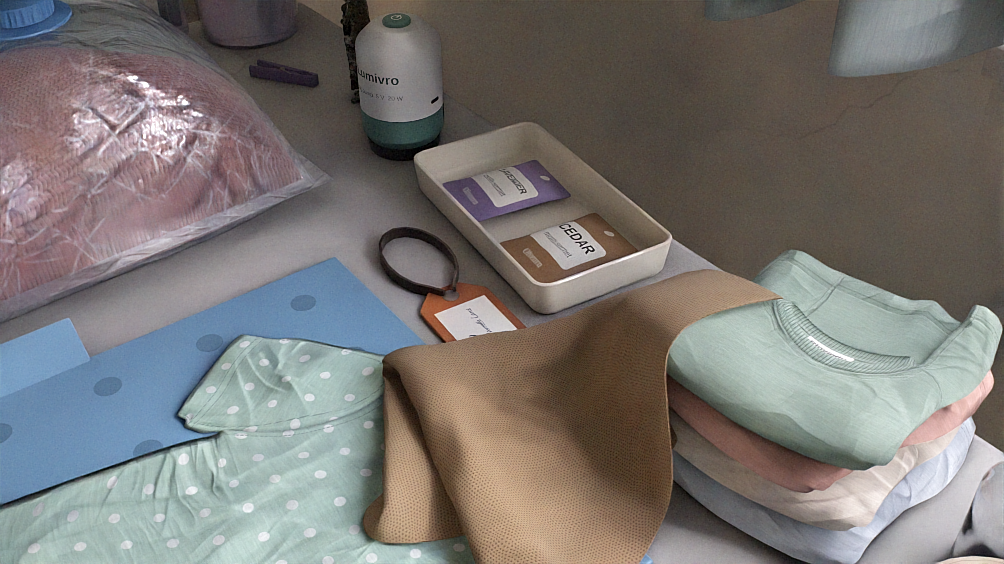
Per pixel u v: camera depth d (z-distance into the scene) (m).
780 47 0.859
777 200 0.930
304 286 0.724
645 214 0.749
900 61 0.579
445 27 1.266
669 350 0.543
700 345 0.540
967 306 0.806
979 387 0.562
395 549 0.540
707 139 0.973
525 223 0.789
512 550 0.516
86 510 0.561
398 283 0.734
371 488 0.573
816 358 0.542
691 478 0.571
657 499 0.548
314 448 0.597
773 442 0.520
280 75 0.981
